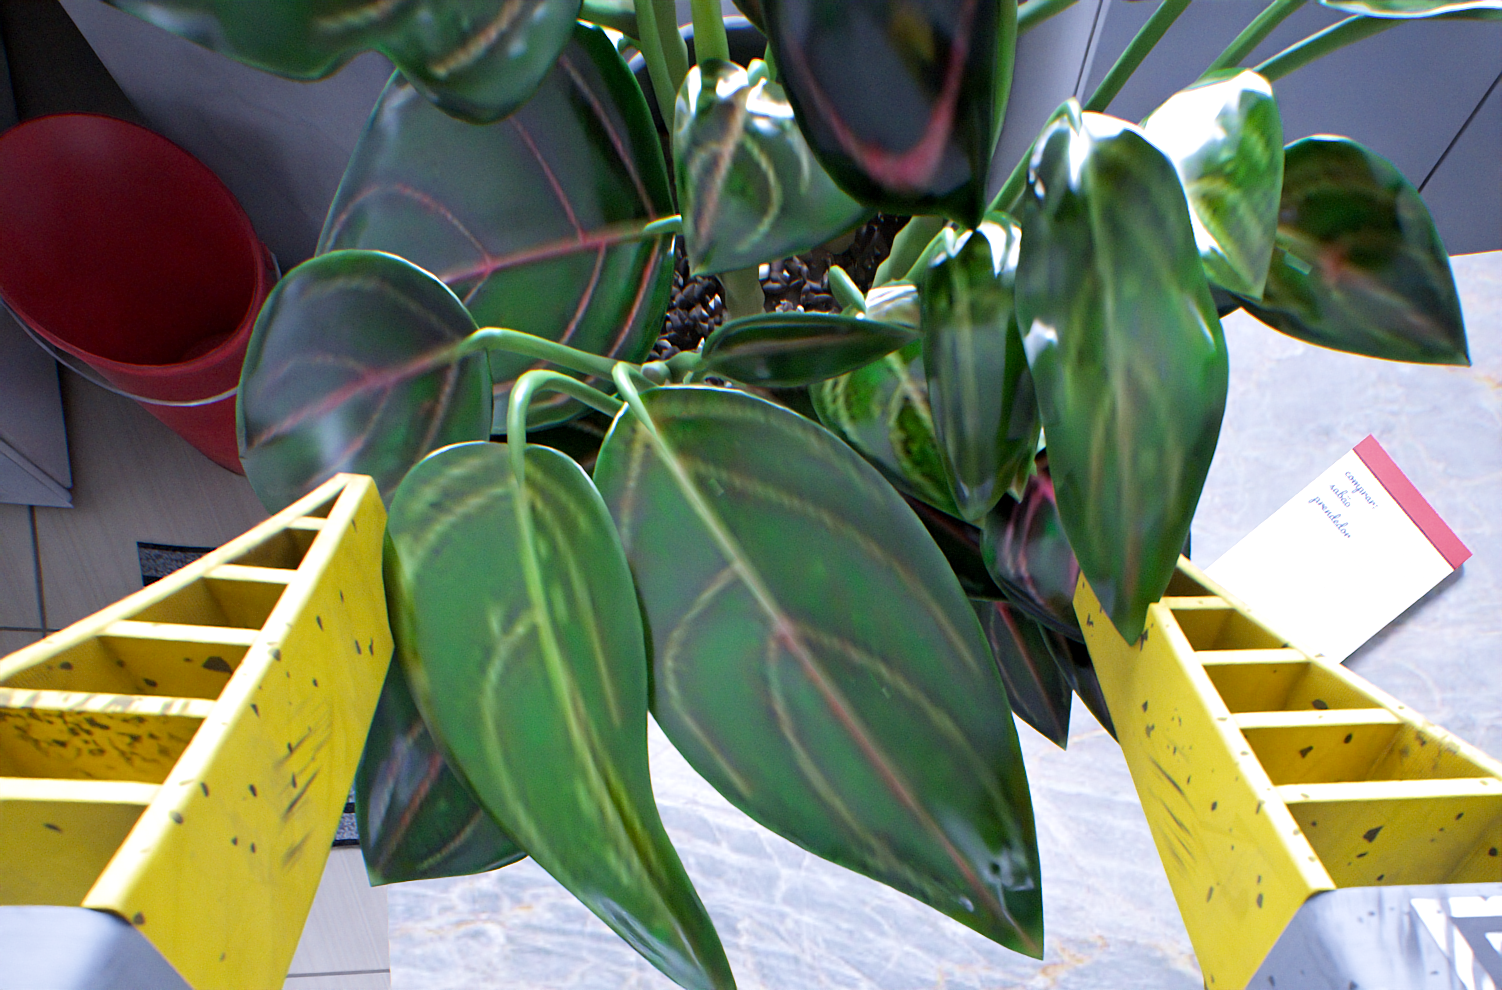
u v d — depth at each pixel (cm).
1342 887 11.0
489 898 55.0
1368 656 60.8
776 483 13.9
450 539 13.3
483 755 13.6
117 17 104.8
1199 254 11.9
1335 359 62.3
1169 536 12.2
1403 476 61.0
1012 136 115.2
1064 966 57.5
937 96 12.4
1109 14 87.9
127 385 112.1
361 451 14.8
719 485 14.1
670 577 14.0
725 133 13.3
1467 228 113.3
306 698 10.9
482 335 14.1
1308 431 61.8
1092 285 11.8
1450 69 96.8
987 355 13.1
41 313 111.7
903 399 15.1
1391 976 8.2
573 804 13.8
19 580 125.9
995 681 13.8
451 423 14.3
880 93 12.2
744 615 14.1
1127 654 13.1
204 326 128.7
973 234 13.5
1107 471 11.9
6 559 126.0
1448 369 62.8
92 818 8.8
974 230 13.5
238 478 129.2
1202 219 13.3
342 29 12.0
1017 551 15.5
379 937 125.4
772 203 13.3
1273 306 14.3
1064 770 58.6
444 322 14.1
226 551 11.6
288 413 15.6
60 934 7.6
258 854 9.7
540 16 11.6
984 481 13.6
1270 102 13.1
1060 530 15.6
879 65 12.0
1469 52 95.7
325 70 12.0
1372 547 60.6
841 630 14.0
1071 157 12.1
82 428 128.1
